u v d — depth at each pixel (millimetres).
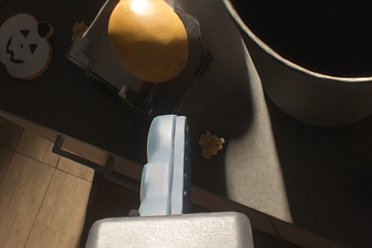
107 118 660
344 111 442
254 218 1003
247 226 95
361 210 561
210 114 628
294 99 443
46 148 1680
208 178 610
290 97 446
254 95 621
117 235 95
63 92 684
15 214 1648
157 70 480
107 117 660
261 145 604
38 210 1633
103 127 658
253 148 606
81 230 1582
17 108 695
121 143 647
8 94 704
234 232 93
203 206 1394
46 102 687
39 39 702
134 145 642
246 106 620
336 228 562
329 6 534
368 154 573
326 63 522
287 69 327
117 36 486
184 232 94
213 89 635
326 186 575
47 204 1631
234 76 633
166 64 478
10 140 1719
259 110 615
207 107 631
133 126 649
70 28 706
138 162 636
